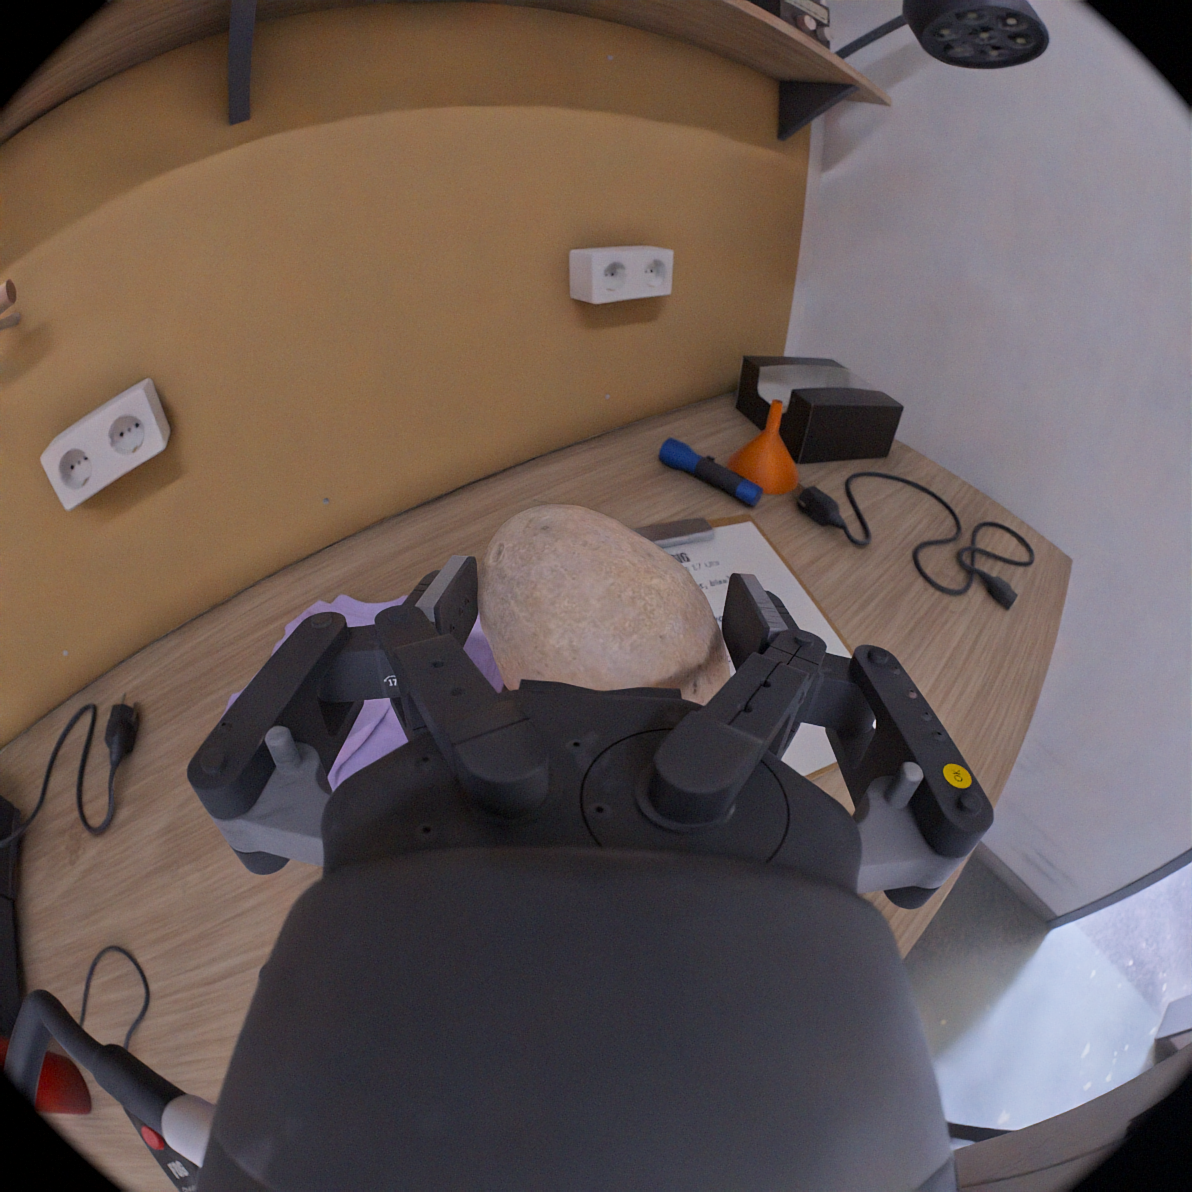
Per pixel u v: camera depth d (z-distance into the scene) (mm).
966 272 532
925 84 341
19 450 206
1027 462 605
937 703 382
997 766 327
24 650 279
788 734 97
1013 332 519
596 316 584
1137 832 490
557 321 555
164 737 342
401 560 521
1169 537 385
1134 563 465
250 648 428
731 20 248
